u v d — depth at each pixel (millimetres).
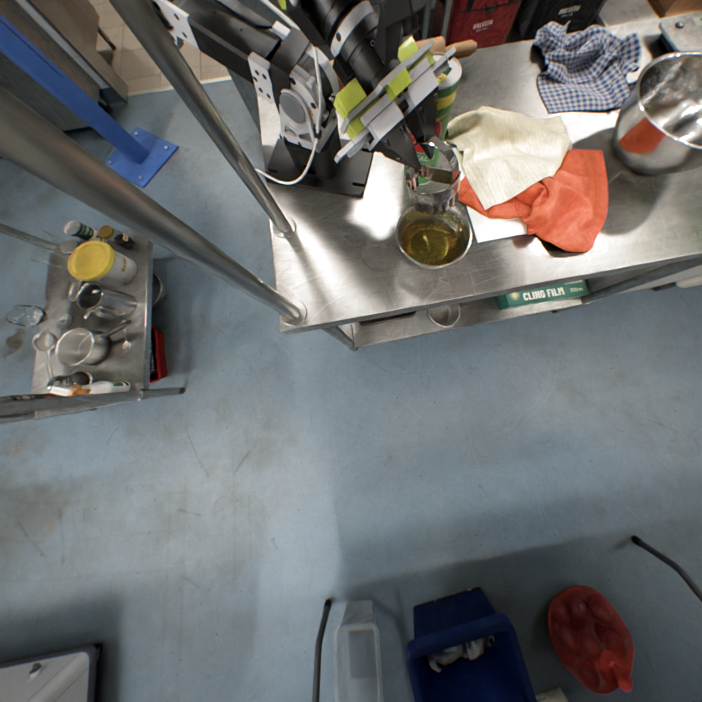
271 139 542
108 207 141
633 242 465
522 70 569
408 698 1000
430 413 1245
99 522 1171
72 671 923
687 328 1310
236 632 1063
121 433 1260
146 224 161
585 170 492
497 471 1178
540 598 1063
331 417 1252
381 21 240
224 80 1799
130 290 1180
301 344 1342
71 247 1121
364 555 1115
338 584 1093
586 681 871
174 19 333
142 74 1834
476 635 869
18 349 1375
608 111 536
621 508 1131
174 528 1158
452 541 1119
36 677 908
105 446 1248
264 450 1225
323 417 1253
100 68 1608
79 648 990
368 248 476
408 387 1276
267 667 1033
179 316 1395
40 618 1091
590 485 1155
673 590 1058
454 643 865
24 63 1102
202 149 1661
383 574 1097
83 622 1084
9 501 1201
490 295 472
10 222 1566
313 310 450
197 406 1281
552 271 456
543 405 1240
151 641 1063
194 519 1164
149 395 1093
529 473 1173
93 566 1131
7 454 1251
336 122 445
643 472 1162
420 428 1230
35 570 1133
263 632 1060
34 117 107
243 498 1179
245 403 1278
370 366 1306
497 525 1128
